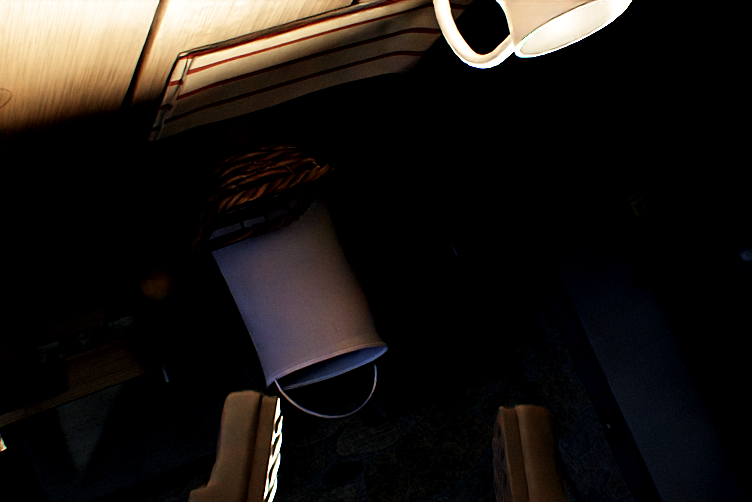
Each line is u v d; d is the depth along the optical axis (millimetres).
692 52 3588
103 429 4905
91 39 1126
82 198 1546
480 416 5947
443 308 6034
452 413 5904
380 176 5828
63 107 1248
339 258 1874
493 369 6025
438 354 5965
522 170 5641
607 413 5517
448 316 6031
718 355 5512
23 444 4820
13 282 1779
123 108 1334
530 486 263
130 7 1097
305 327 1822
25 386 2374
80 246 1745
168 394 5015
